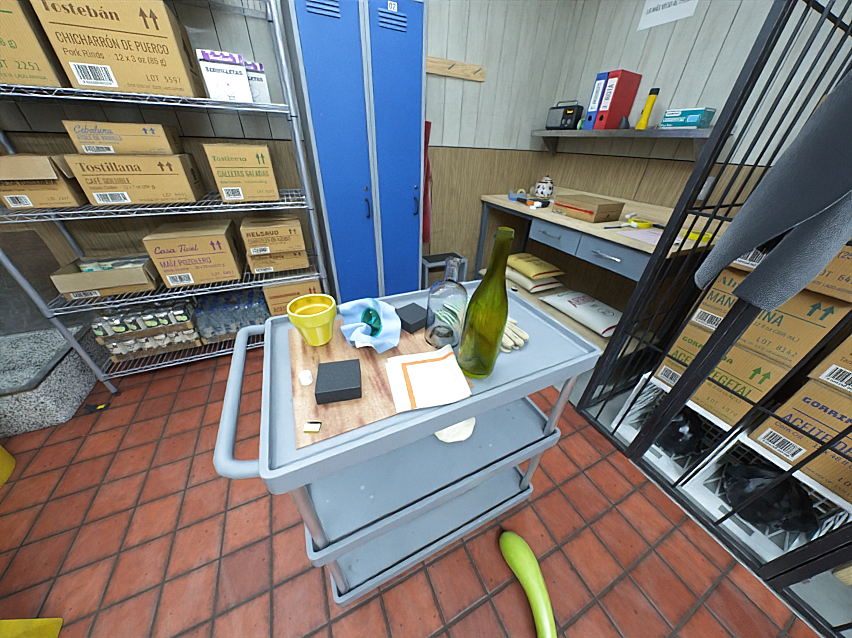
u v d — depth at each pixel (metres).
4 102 1.137
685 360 1.122
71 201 1.116
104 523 1.004
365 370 0.585
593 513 1.106
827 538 0.778
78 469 1.159
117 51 0.961
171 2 1.186
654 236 1.413
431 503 0.655
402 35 1.253
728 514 0.992
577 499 1.148
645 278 1.077
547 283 2.301
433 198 2.185
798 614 0.868
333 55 1.188
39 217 1.343
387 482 0.701
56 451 1.219
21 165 1.009
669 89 1.558
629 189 1.853
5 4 0.825
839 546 0.760
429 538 0.883
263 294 1.785
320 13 1.107
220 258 1.422
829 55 1.087
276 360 0.604
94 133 1.067
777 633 0.835
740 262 0.910
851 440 0.785
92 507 1.044
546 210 1.885
